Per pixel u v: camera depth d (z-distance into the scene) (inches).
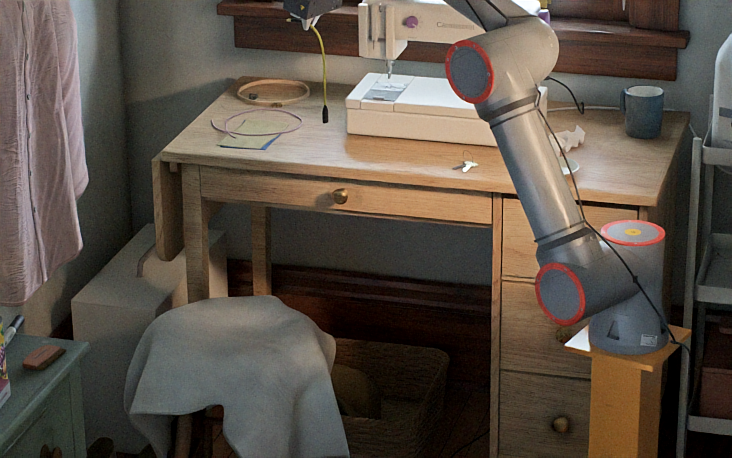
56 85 140.08
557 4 175.70
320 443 158.16
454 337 188.45
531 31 142.24
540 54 141.84
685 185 177.35
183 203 168.65
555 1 175.64
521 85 139.86
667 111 173.36
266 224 186.59
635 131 166.87
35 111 138.76
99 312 174.76
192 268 170.75
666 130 168.94
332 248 189.43
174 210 170.68
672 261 177.53
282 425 153.82
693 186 163.16
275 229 190.36
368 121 167.46
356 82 182.44
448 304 187.32
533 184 139.88
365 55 166.50
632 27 172.84
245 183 166.10
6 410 120.05
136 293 176.31
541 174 139.79
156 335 158.98
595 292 138.88
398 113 166.54
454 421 184.34
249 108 175.33
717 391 170.75
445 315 187.85
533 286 162.23
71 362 126.11
